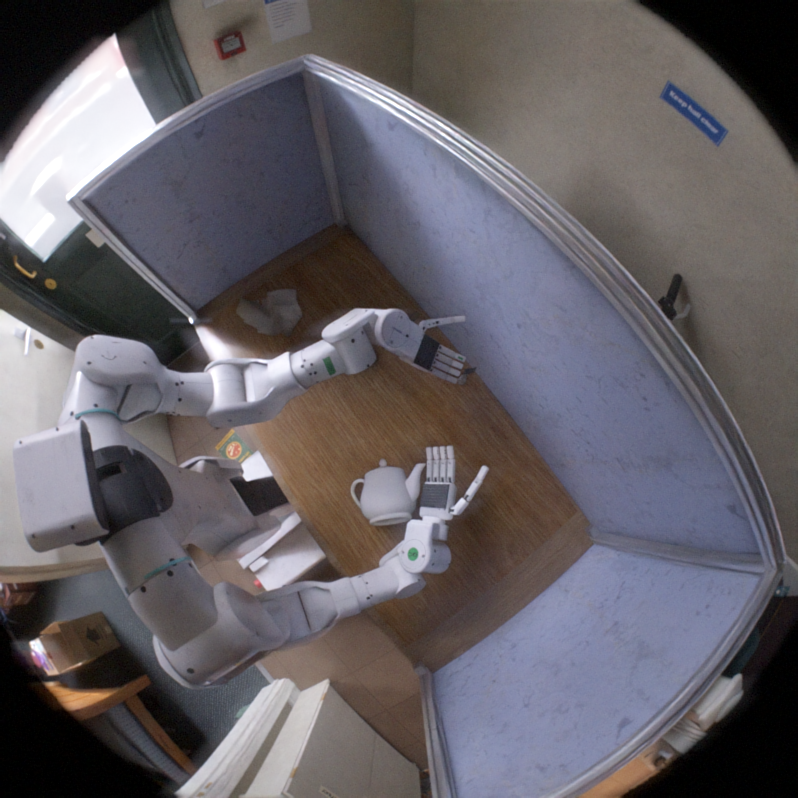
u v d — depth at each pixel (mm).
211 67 660
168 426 1670
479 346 861
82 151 590
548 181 1018
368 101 491
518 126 941
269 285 1069
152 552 300
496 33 678
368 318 626
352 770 809
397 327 647
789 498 639
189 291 961
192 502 462
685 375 320
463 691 601
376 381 976
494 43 720
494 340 771
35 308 844
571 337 524
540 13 504
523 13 541
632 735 214
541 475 900
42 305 857
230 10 484
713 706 220
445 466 762
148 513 326
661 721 200
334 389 969
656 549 566
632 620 470
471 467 909
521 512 873
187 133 545
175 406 542
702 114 398
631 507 623
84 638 1054
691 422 371
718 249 620
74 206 454
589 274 376
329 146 809
